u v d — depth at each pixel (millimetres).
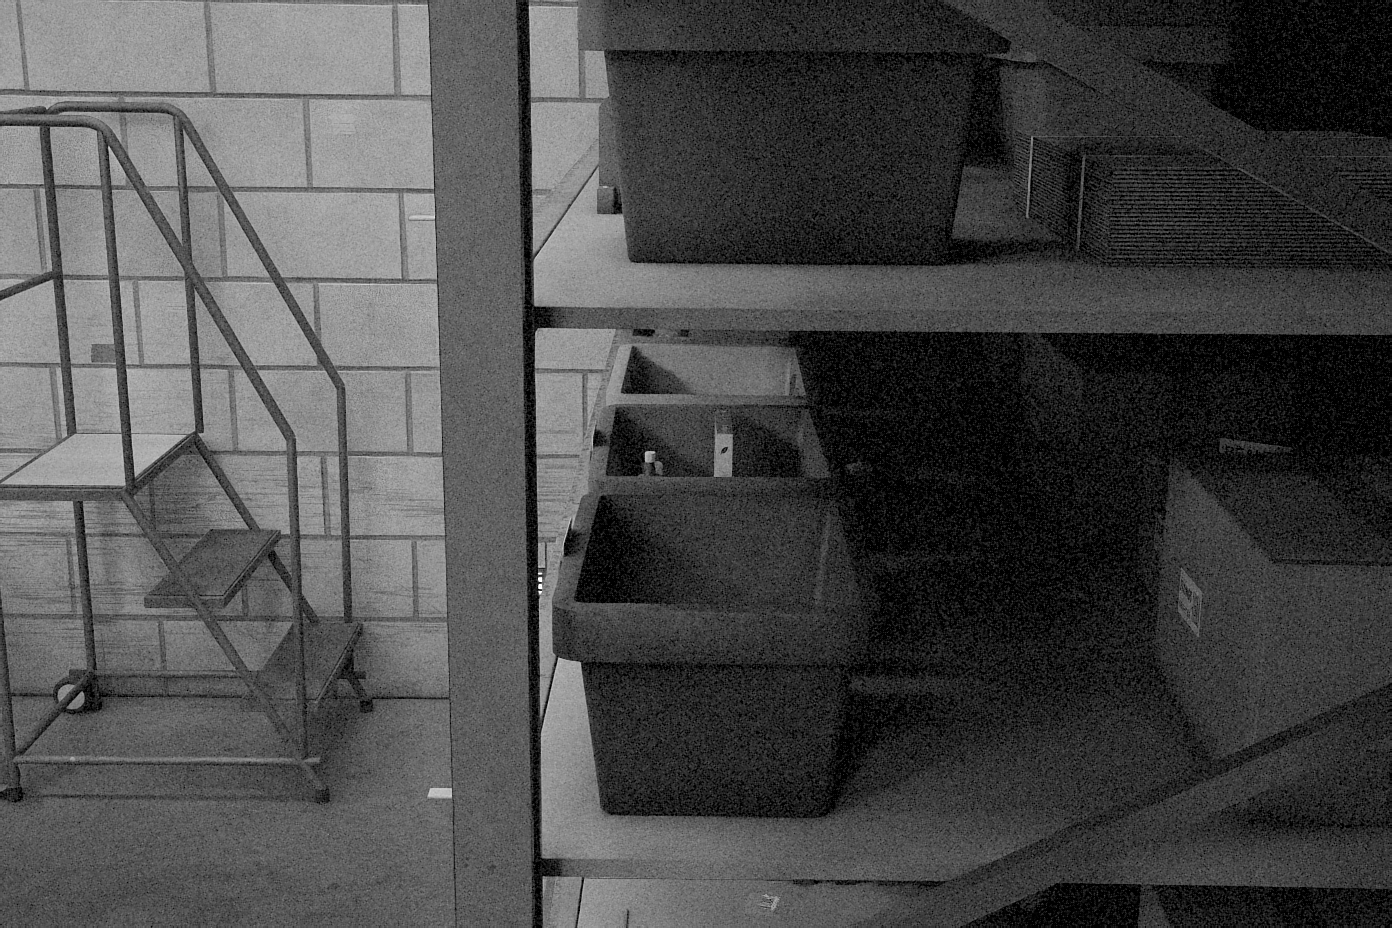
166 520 4486
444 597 4534
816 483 1953
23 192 4272
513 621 1381
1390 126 2722
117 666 4589
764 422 2322
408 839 3829
